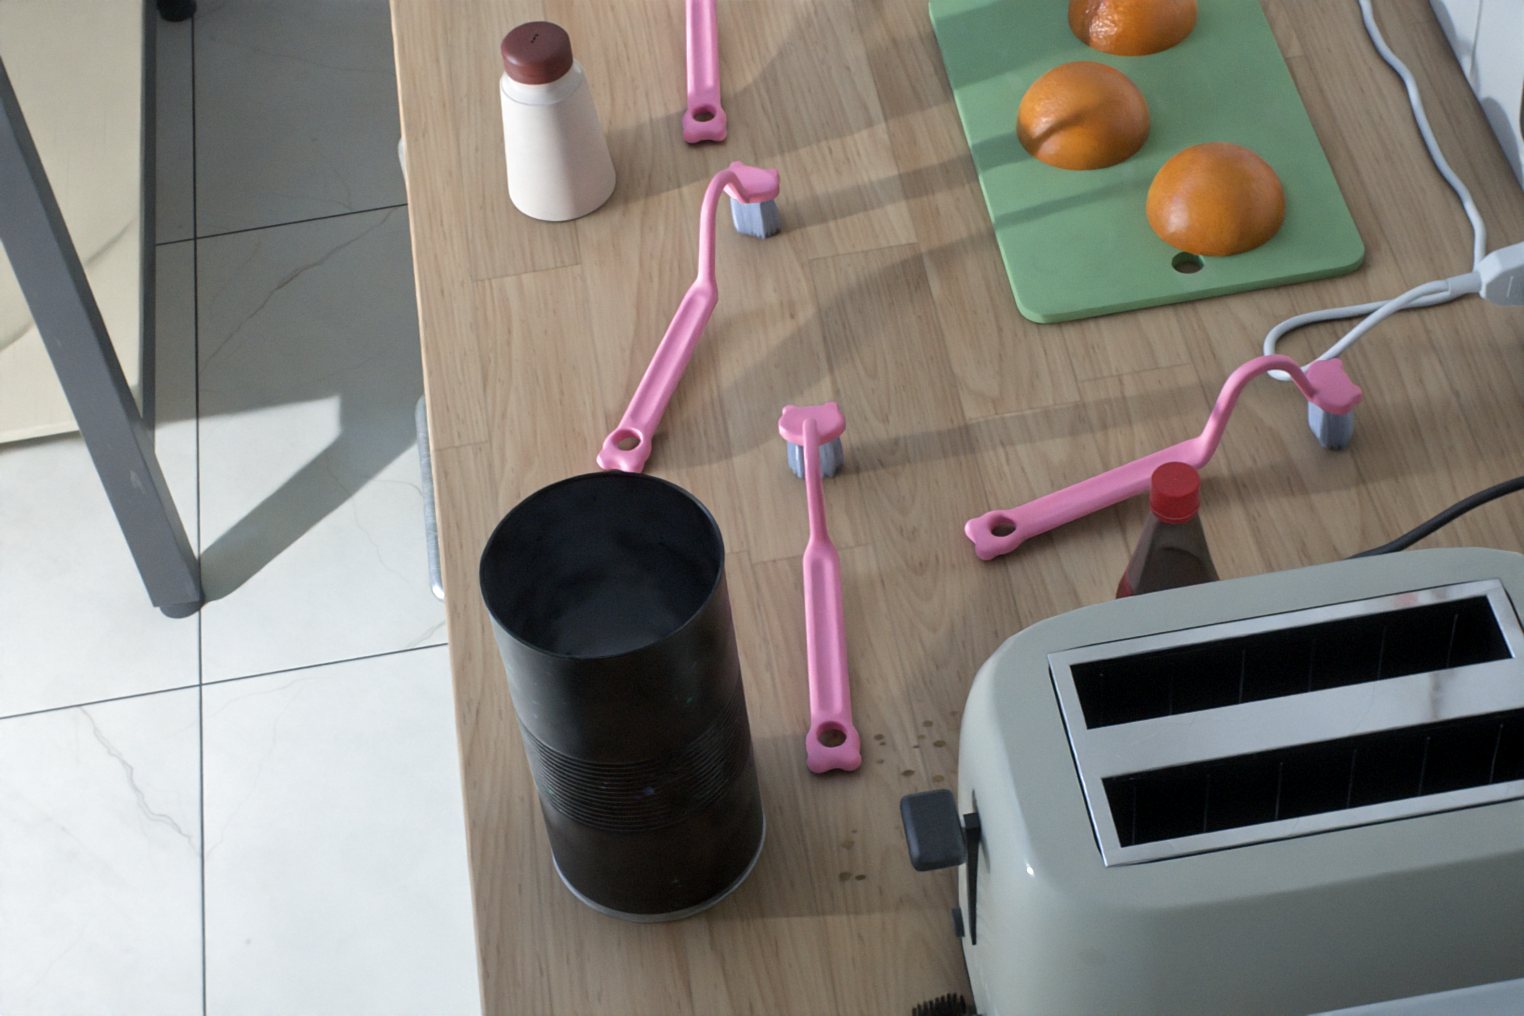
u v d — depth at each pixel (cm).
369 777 235.8
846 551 136.8
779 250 151.6
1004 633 132.5
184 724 241.4
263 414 265.8
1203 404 141.2
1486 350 141.9
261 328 273.7
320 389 267.3
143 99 263.3
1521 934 102.9
